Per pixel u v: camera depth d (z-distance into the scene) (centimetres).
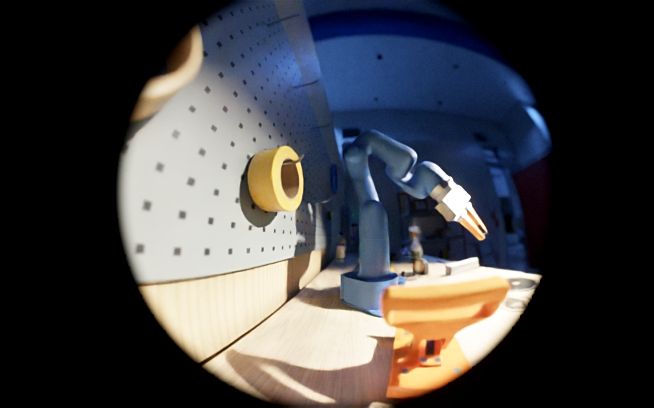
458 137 694.6
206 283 11.4
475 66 385.5
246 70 15.9
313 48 59.5
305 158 47.6
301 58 43.7
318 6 275.3
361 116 844.8
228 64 12.0
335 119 866.5
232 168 16.5
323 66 570.6
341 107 855.3
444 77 526.4
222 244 13.9
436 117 768.9
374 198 47.7
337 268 68.5
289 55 29.6
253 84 18.5
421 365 6.6
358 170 45.3
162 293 5.6
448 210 27.2
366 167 46.8
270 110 25.1
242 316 15.3
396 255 81.5
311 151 54.6
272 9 15.7
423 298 7.9
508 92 411.9
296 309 24.5
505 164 557.5
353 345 13.7
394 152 37.1
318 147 65.9
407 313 9.8
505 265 141.1
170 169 7.8
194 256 9.6
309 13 302.5
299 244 39.0
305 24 42.3
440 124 745.2
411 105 781.5
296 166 26.6
